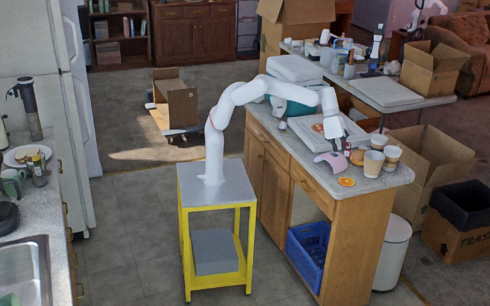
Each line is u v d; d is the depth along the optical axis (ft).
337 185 7.156
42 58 8.013
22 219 6.149
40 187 6.811
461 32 18.847
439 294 9.218
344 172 7.501
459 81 18.195
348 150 7.855
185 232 7.847
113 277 9.273
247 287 8.840
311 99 6.922
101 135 14.549
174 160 13.379
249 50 22.963
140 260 9.724
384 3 25.608
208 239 9.165
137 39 20.431
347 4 22.436
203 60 20.686
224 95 7.434
